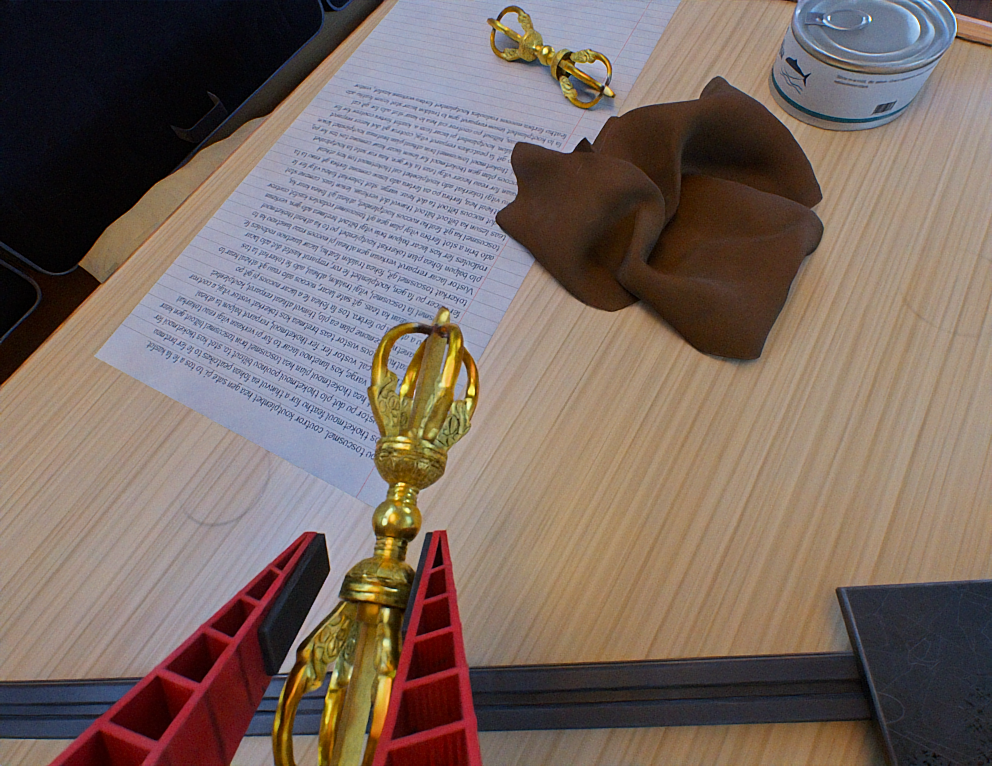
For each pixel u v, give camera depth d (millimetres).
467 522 231
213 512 248
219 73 754
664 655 201
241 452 259
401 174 325
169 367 285
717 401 240
